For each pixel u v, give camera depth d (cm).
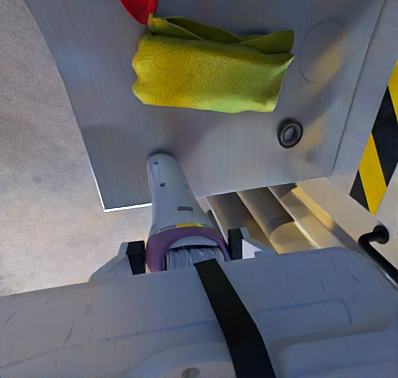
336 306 12.8
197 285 13.8
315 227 195.2
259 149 34.5
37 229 126.8
